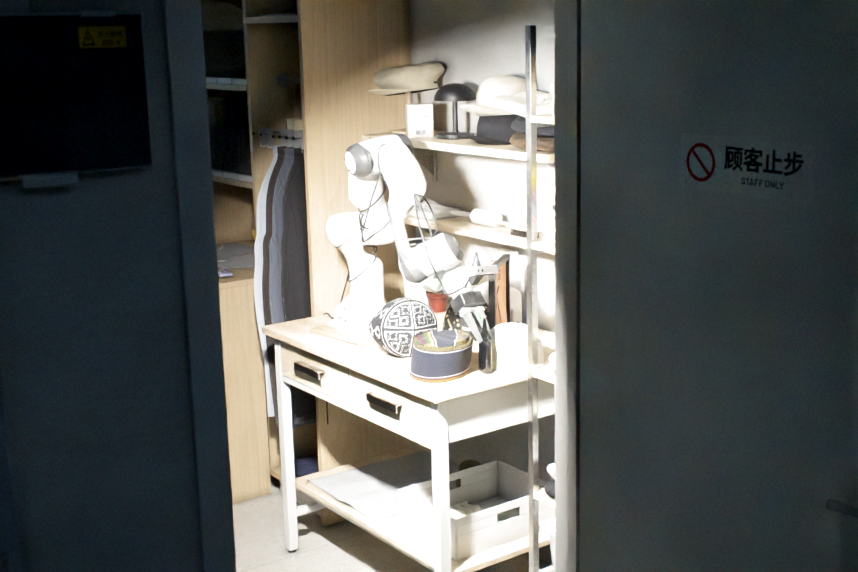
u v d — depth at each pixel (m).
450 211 4.098
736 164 2.084
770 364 2.083
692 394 2.252
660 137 2.229
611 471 2.481
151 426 1.958
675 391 2.290
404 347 3.558
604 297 2.424
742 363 2.137
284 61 4.431
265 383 4.605
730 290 2.136
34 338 1.819
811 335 1.999
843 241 1.920
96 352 1.882
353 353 3.649
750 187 2.065
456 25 4.032
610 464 2.481
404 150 3.475
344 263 4.242
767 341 2.081
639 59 2.247
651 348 2.329
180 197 1.910
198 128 1.910
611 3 2.289
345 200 4.203
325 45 4.057
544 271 3.842
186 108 1.892
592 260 2.439
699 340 2.218
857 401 1.940
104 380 1.897
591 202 2.417
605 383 2.458
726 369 2.171
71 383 1.865
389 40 4.207
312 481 4.104
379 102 4.223
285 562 4.087
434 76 4.003
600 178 2.384
